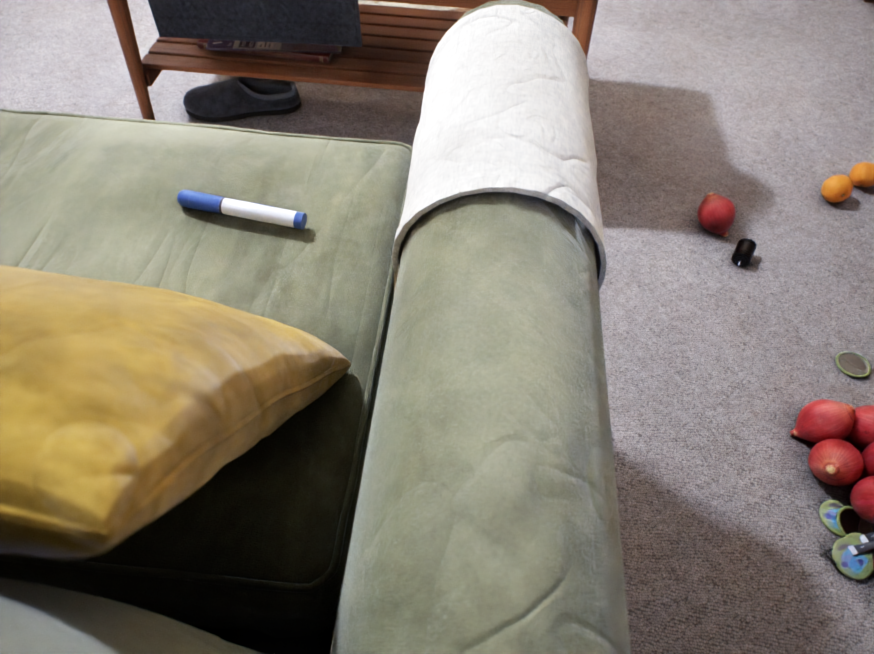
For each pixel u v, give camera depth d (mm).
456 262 402
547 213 428
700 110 1602
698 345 1137
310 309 592
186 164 711
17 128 751
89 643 174
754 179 1437
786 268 1265
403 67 1352
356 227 663
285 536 466
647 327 1160
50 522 176
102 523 174
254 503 477
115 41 1719
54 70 1622
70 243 628
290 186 695
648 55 1763
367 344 577
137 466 200
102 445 196
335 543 468
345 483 496
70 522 175
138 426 217
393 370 382
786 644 834
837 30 1888
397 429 346
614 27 1856
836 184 1355
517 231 411
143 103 1357
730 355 1126
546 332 364
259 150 736
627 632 307
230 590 451
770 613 858
